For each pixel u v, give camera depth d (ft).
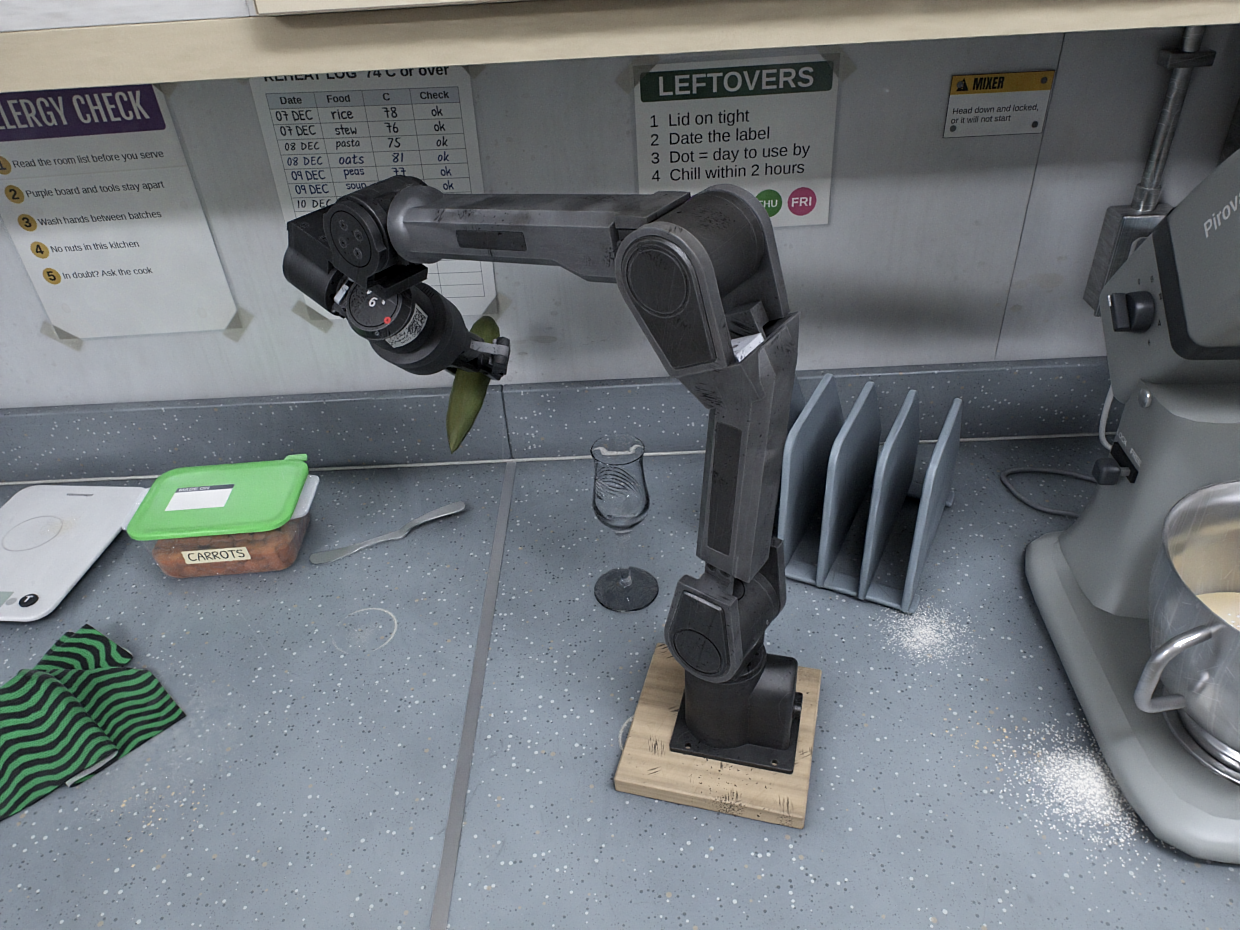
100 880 2.231
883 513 2.786
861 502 3.257
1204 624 1.943
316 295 2.388
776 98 2.901
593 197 1.848
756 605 2.168
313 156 2.998
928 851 2.184
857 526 3.193
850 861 2.174
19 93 2.876
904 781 2.346
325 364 3.465
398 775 2.440
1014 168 3.043
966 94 2.893
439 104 2.905
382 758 2.488
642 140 2.976
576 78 2.868
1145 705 2.019
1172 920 2.019
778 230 3.165
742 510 1.907
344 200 2.135
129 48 1.835
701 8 1.800
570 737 2.514
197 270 3.230
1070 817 2.238
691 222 1.625
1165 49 2.811
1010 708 2.517
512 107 2.918
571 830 2.280
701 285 1.598
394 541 3.256
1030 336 3.415
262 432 3.548
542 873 2.189
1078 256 3.228
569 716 2.574
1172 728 2.281
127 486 3.627
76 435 3.550
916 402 2.897
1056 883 2.103
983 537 3.111
